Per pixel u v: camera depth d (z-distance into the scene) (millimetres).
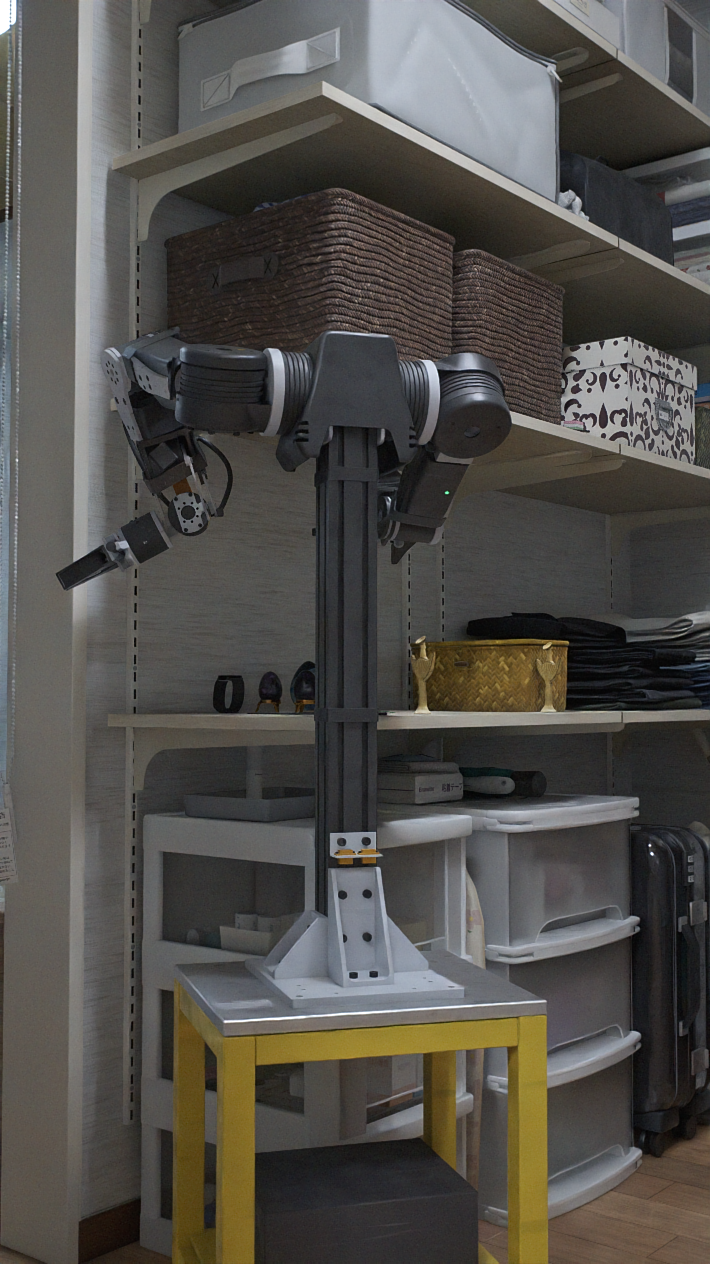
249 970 1695
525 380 2263
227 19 2075
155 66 2158
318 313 1913
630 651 2582
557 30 2331
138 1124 2072
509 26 2318
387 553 2581
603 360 2490
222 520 2245
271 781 2319
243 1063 1435
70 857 1970
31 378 2064
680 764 3215
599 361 2495
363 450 1661
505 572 2892
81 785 1988
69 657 1986
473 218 2273
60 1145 1961
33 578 2045
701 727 3064
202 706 2199
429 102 1992
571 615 3096
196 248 2073
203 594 2207
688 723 3084
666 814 3233
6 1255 2002
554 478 2544
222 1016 1454
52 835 1996
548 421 2323
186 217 2201
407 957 1640
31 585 2047
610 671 2565
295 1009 1487
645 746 3273
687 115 2672
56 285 2034
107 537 1862
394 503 1829
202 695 2200
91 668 2026
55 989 1980
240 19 2057
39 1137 1991
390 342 1640
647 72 2523
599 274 2574
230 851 1945
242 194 2165
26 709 2044
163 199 2163
